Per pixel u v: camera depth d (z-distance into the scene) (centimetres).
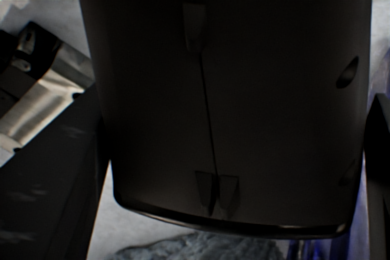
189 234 42.3
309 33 9.3
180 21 9.1
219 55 9.5
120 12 9.3
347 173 12.7
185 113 10.7
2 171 12.1
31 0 31.6
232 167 11.8
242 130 10.9
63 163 12.4
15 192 11.8
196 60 9.7
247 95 10.2
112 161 13.0
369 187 15.2
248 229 13.3
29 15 32.3
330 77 10.1
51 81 31.3
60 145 12.7
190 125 11.0
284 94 10.2
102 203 42.5
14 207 11.6
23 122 33.8
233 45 9.3
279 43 9.3
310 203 12.7
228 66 9.7
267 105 10.4
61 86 31.5
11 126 34.1
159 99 10.6
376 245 14.6
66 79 31.2
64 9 31.8
